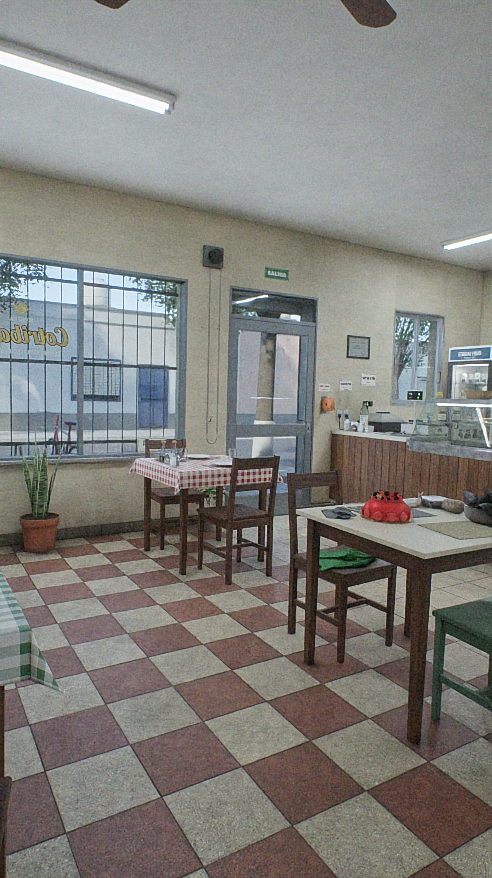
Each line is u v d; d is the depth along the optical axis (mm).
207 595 3523
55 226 4503
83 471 4787
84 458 4747
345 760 1960
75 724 2129
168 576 3866
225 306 5365
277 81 3000
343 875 1489
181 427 5265
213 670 2572
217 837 1606
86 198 4610
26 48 2758
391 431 6059
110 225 4731
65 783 1809
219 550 3910
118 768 1888
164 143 3785
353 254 6133
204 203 4962
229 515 3673
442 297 6928
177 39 2665
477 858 1556
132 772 1870
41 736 2050
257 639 2909
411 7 2405
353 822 1676
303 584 3776
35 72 2856
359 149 3798
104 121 3497
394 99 3150
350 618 3218
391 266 6440
